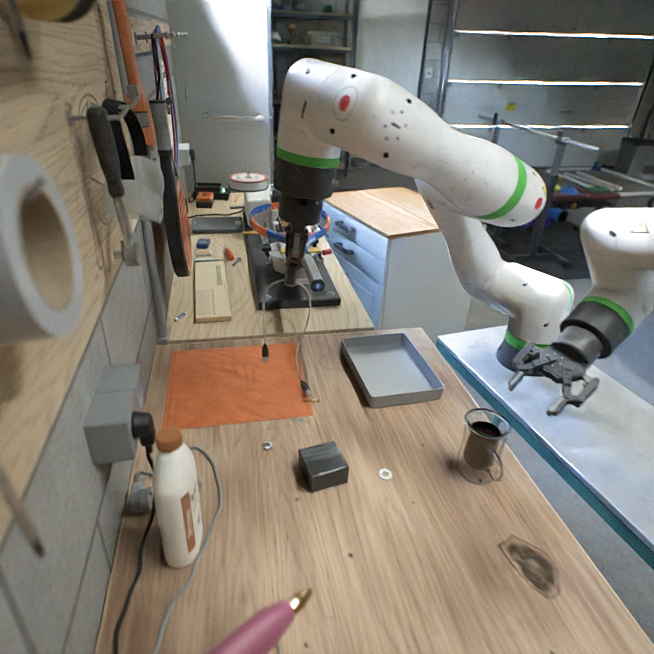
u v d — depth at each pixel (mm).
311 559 731
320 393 1075
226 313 1441
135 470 865
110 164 606
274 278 1636
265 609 547
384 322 2600
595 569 741
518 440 2293
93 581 632
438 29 6471
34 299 288
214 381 1095
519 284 1267
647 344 3113
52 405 468
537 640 650
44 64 517
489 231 4773
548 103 7184
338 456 858
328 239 2910
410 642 639
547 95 7124
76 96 623
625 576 1731
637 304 906
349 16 5807
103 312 750
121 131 635
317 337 1279
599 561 1774
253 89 2446
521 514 819
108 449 645
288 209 817
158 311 1217
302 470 864
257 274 1658
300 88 710
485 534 782
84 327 582
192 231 2048
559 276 3989
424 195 1107
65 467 551
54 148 525
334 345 1249
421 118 678
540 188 934
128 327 921
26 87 464
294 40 6200
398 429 984
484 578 718
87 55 694
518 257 4198
